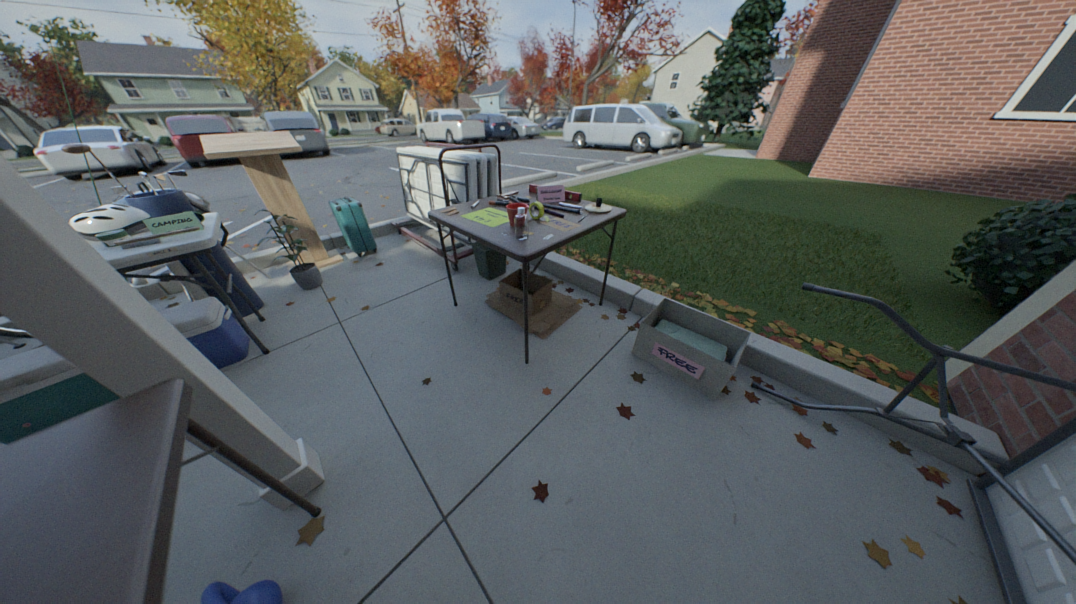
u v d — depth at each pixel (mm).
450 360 1461
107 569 291
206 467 1005
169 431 436
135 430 433
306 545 816
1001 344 1104
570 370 1392
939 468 961
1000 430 948
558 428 1130
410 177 2806
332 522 866
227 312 1464
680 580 744
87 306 459
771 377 1334
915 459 990
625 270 2308
